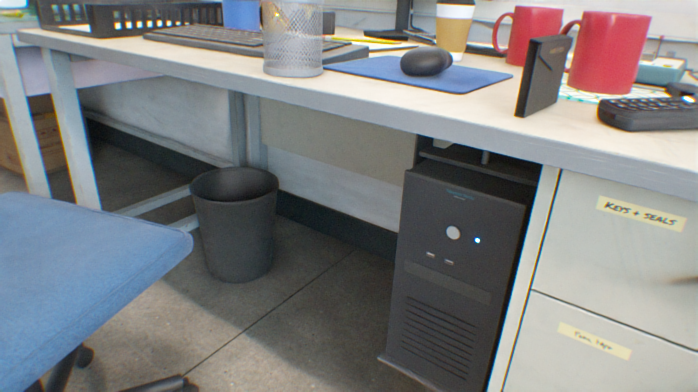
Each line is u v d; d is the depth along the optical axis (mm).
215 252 1332
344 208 1594
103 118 2328
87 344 1120
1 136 1976
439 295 672
